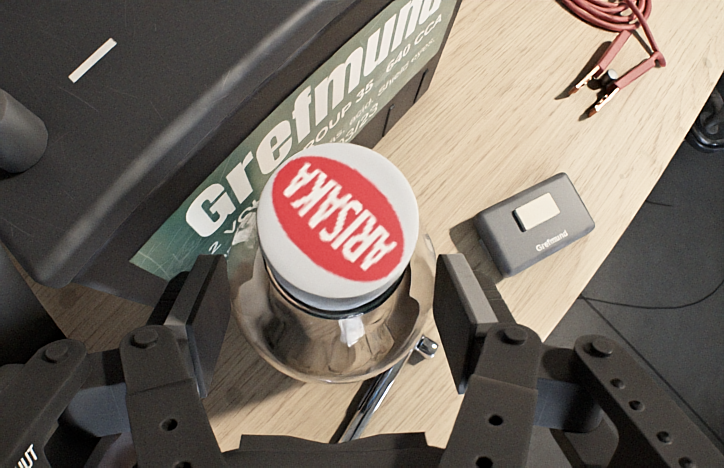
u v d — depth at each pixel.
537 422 0.098
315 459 0.070
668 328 1.212
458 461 0.063
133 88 0.115
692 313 1.230
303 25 0.128
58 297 0.289
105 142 0.111
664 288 1.241
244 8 0.124
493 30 0.370
